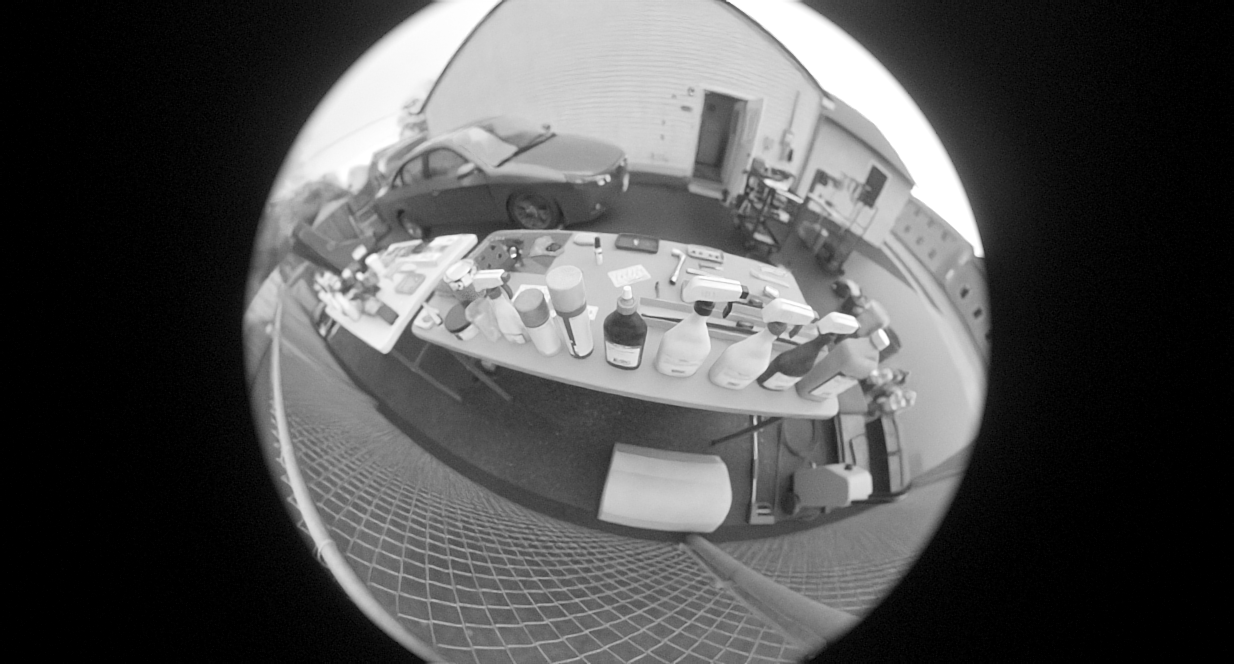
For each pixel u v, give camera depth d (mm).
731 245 2208
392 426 908
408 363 732
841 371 309
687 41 1467
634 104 2776
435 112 2586
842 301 1759
